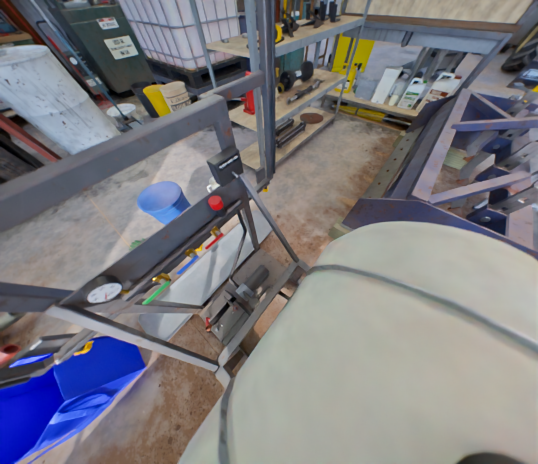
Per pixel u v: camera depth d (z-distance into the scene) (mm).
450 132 1018
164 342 472
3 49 1238
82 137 1471
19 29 2136
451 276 245
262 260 1149
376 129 2162
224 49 932
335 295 311
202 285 1113
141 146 296
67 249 1286
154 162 1865
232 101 2716
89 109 1446
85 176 260
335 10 1264
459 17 1374
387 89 1991
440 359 192
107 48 2424
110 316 488
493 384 172
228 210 559
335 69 3341
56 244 1312
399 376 194
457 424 161
